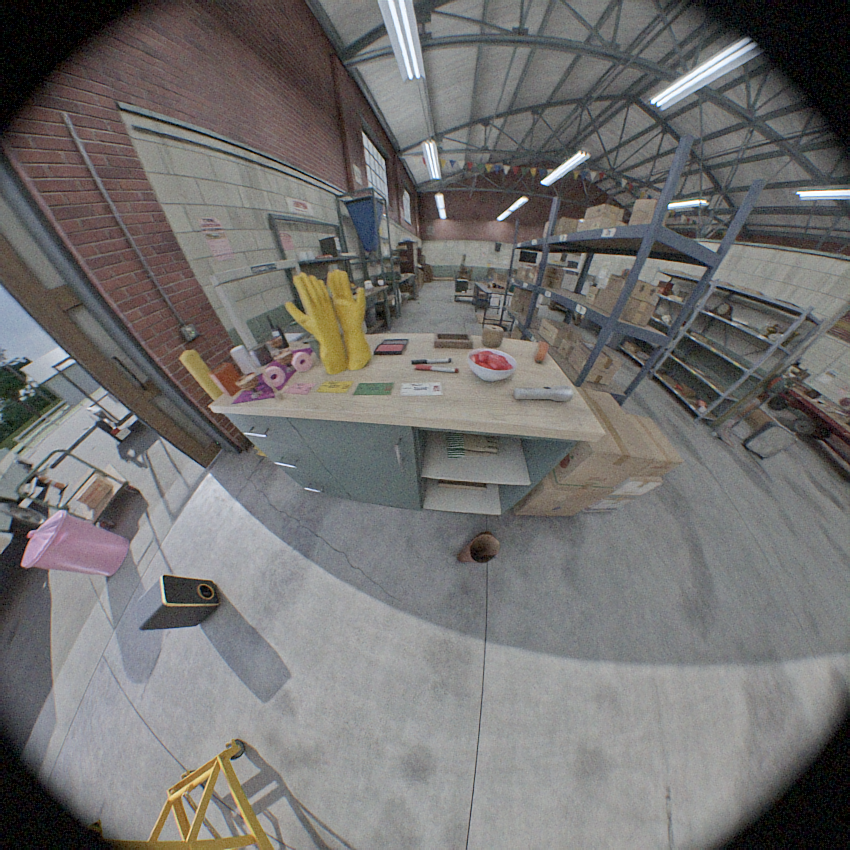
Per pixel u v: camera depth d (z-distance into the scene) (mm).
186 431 1189
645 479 686
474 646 643
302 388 535
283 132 823
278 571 884
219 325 1086
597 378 1028
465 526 1071
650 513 921
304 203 1450
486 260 9632
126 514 979
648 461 515
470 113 2213
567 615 665
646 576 676
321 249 1952
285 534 1044
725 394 1065
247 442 1529
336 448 641
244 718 342
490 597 793
